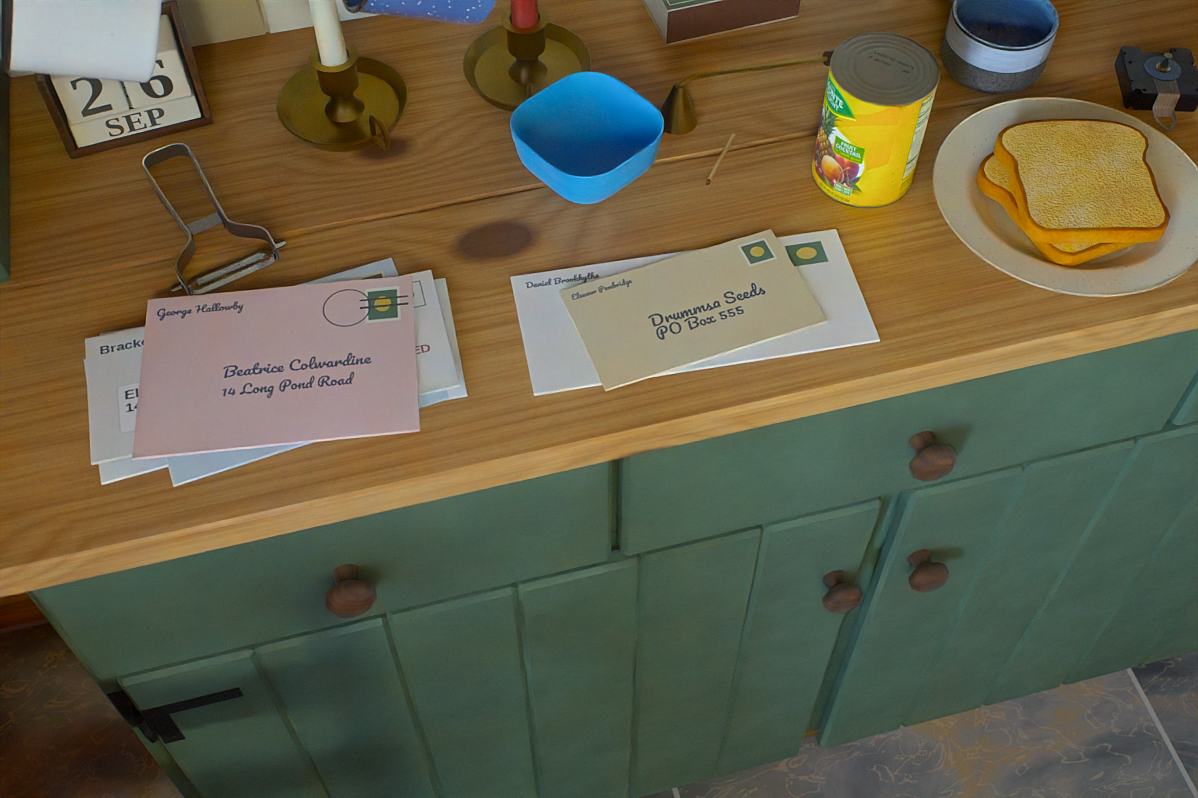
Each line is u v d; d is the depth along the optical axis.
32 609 1.734
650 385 0.892
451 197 0.996
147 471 0.854
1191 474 1.189
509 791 1.388
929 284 0.942
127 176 1.011
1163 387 1.041
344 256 0.962
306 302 0.923
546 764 1.353
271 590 0.939
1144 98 1.035
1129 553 1.302
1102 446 1.108
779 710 1.403
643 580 1.082
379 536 0.918
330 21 0.970
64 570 0.828
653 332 0.913
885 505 1.129
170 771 1.186
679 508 0.996
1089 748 1.647
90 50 0.742
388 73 1.064
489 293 0.941
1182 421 1.098
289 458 0.860
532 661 1.146
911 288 0.940
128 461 0.857
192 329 0.910
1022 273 0.923
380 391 0.878
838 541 1.112
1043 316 0.924
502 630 1.084
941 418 0.989
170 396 0.877
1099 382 1.008
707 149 1.024
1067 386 1.000
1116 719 1.668
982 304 0.931
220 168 1.016
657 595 1.106
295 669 1.045
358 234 0.975
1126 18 1.110
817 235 0.967
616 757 1.390
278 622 0.978
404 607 1.009
